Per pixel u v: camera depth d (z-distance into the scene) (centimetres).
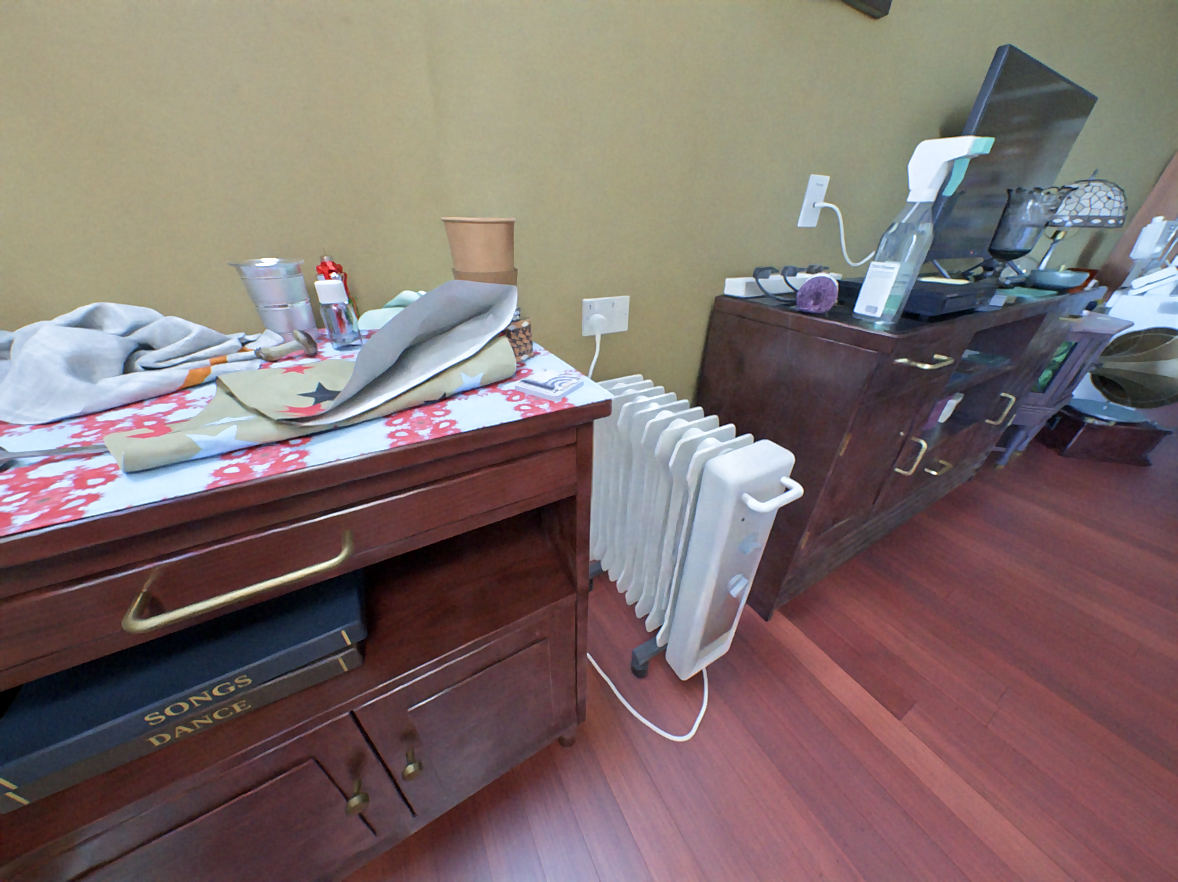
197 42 41.5
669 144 73.1
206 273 49.6
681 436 66.8
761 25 71.8
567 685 61.5
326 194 52.0
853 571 115.8
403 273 60.6
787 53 77.0
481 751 56.3
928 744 77.4
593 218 72.0
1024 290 102.8
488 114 57.0
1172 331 166.7
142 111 41.7
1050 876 61.9
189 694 34.1
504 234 45.0
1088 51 134.4
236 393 31.7
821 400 73.3
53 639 23.9
